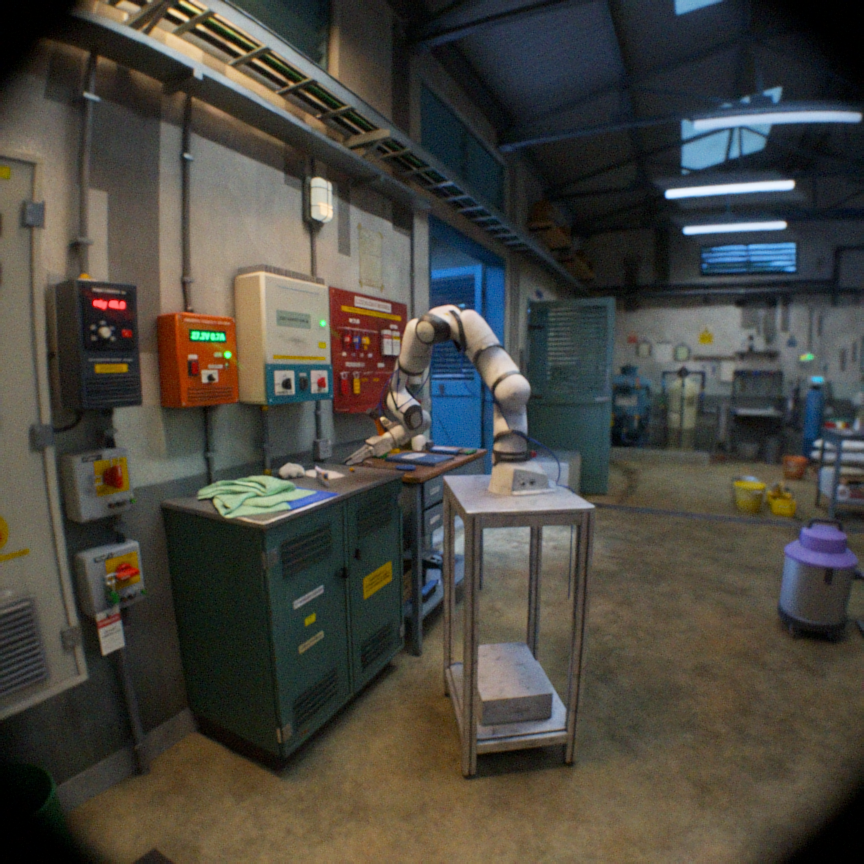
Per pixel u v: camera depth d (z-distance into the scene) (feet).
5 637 2.885
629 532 12.861
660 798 4.507
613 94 13.109
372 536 6.086
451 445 16.016
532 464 5.220
